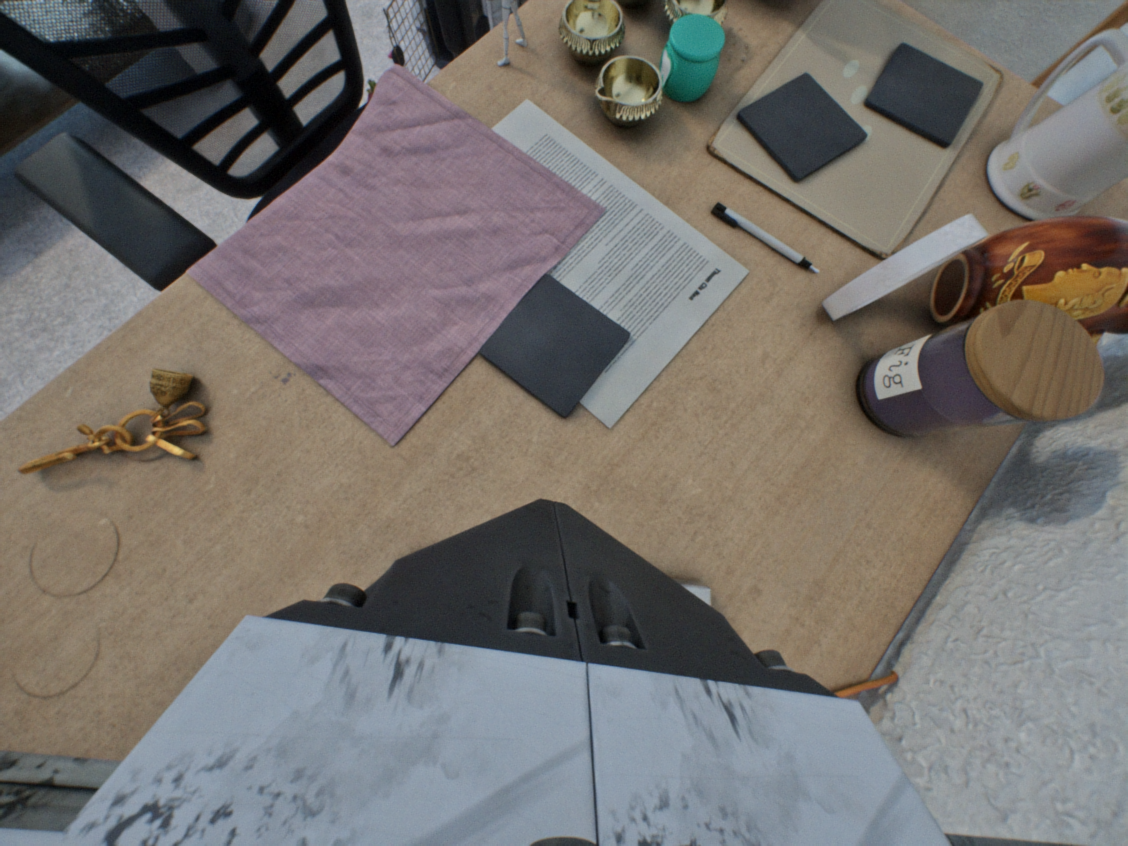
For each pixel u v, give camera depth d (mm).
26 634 265
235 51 544
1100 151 307
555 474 300
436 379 310
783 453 309
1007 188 359
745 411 315
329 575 279
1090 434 296
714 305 332
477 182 348
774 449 309
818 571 291
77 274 1107
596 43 352
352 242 332
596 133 367
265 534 284
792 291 339
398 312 321
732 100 381
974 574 292
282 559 280
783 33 401
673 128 371
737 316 333
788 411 316
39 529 279
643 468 303
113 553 277
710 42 339
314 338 314
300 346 312
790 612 284
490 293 326
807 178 360
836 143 362
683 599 71
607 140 366
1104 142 303
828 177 361
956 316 300
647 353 321
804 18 406
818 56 391
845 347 330
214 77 554
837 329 333
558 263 336
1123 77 288
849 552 295
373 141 354
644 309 329
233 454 295
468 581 60
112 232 395
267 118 655
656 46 392
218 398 303
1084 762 188
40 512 282
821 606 286
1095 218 254
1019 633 244
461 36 613
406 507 291
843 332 333
